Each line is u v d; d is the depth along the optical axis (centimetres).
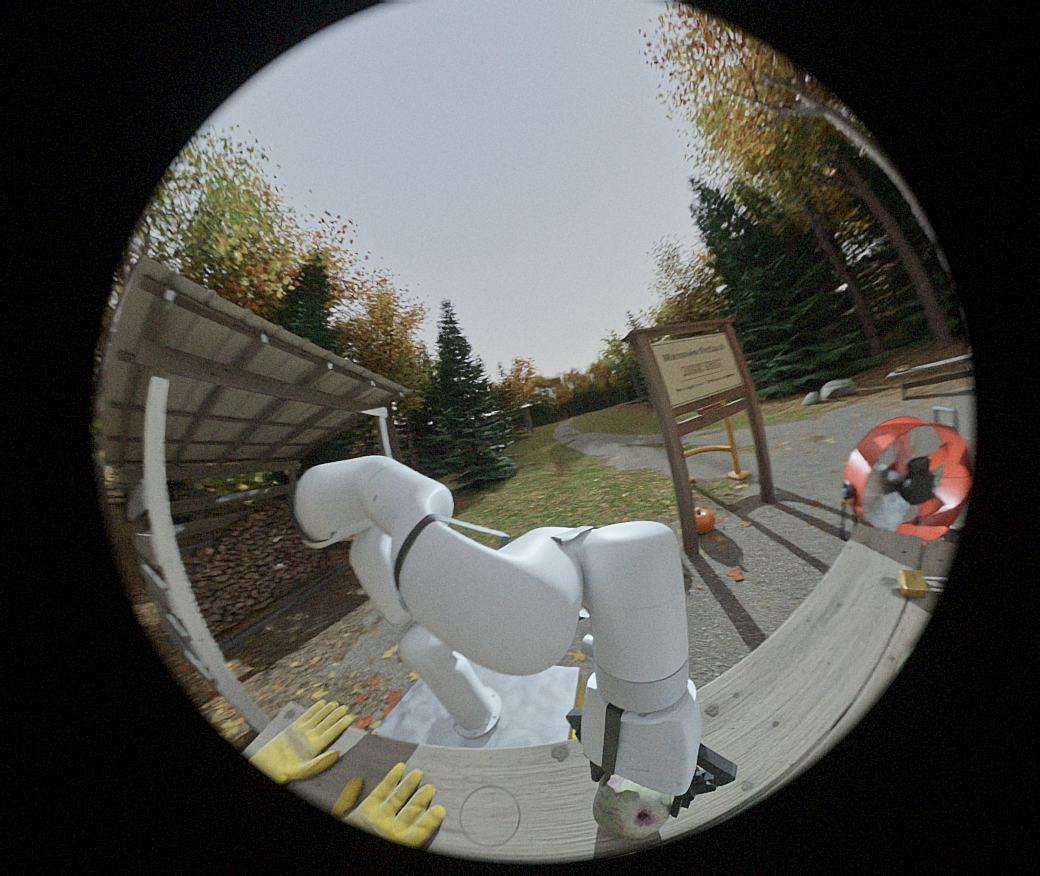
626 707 6.4
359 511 18.7
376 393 217.7
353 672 56.9
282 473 318.4
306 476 15.6
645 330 121.5
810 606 11.5
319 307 511.6
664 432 122.9
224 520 96.7
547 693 26.4
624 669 7.7
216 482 155.2
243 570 86.1
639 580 9.5
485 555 9.4
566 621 7.5
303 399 119.4
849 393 185.7
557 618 7.3
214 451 97.7
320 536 15.4
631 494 261.8
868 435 35.5
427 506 13.6
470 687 22.4
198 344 38.8
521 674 6.3
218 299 36.2
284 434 169.6
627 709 6.3
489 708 22.3
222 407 78.9
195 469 75.0
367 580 23.9
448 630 7.6
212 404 63.3
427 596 8.5
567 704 22.9
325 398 144.1
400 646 21.1
